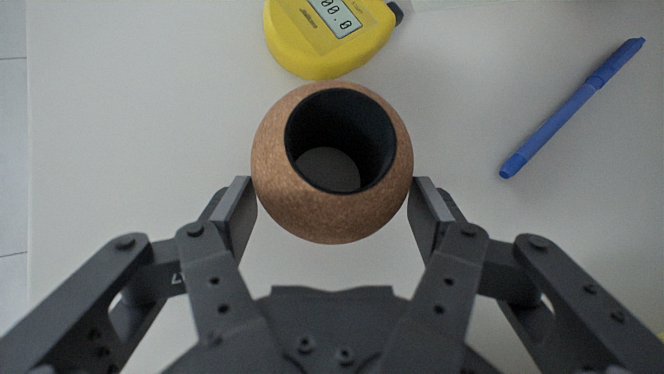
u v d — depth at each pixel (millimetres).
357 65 178
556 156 188
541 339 86
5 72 969
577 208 181
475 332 157
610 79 207
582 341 70
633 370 60
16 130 932
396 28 196
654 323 170
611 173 190
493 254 96
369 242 161
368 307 73
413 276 160
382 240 162
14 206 882
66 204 148
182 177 157
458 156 180
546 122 184
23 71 976
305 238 125
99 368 75
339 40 165
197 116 166
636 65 213
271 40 164
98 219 148
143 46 172
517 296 95
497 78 196
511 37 206
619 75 209
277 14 164
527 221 175
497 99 193
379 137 127
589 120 197
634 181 190
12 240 862
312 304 74
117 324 90
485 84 194
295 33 163
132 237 92
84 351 71
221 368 51
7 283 837
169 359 138
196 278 73
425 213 117
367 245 161
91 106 160
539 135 179
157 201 153
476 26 204
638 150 196
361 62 178
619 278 174
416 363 52
